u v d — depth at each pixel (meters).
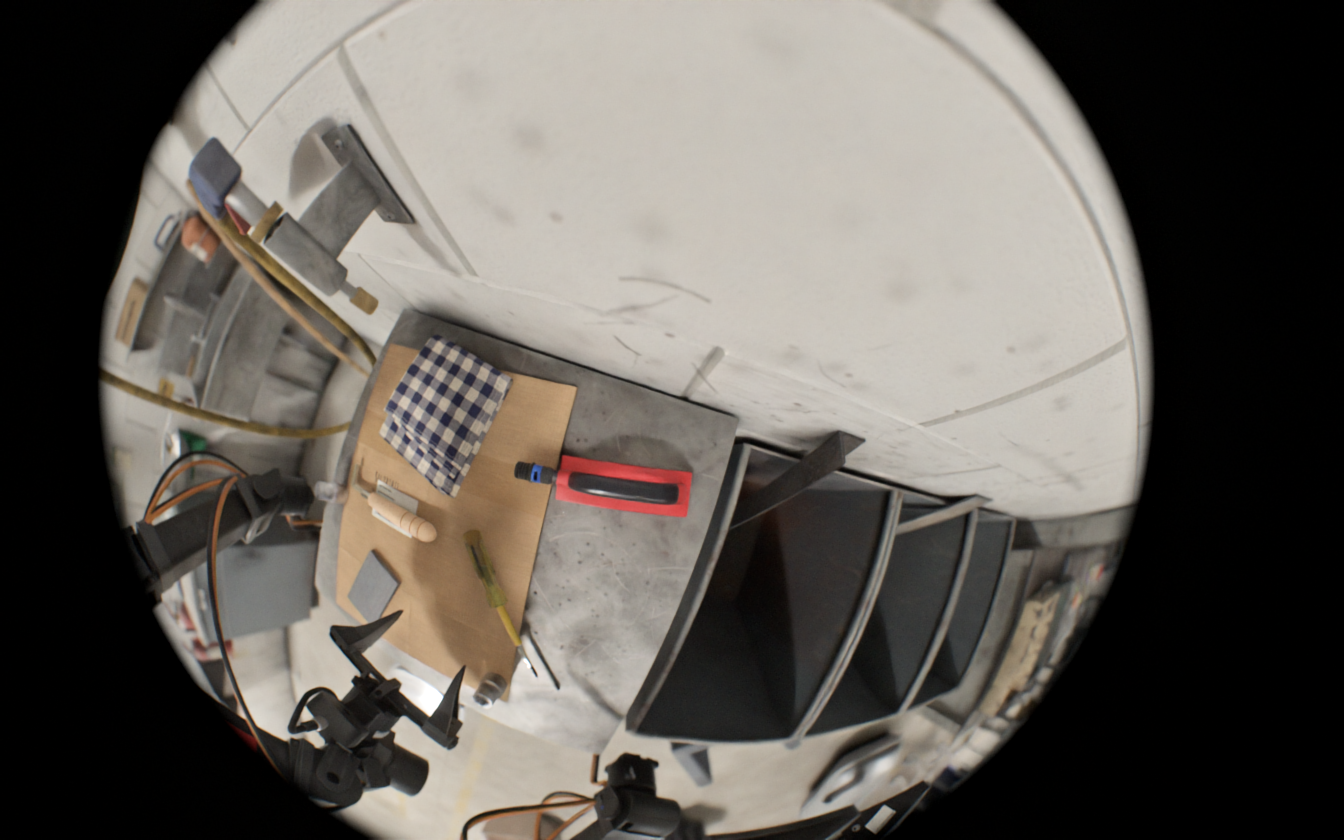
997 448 0.142
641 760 0.174
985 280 0.059
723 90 0.057
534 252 0.168
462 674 0.173
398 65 0.054
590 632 0.254
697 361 0.236
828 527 0.505
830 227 0.086
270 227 0.070
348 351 1.325
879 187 0.062
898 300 0.097
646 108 0.071
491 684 0.203
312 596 0.826
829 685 0.255
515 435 0.318
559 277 0.187
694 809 0.457
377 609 0.233
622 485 0.262
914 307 0.094
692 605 0.325
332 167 0.112
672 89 0.062
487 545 0.279
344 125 0.077
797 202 0.083
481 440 0.313
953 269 0.067
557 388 0.334
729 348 0.199
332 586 0.243
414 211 0.153
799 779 0.476
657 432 0.323
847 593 0.357
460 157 0.105
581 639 0.250
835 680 0.257
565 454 0.316
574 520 0.294
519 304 0.247
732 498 0.368
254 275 0.358
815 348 0.159
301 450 1.104
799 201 0.083
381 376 0.340
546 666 0.234
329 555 0.259
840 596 0.369
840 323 0.130
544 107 0.077
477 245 0.176
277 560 0.614
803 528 0.593
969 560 0.396
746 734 0.250
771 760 0.599
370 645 0.164
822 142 0.059
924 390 0.140
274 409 0.895
